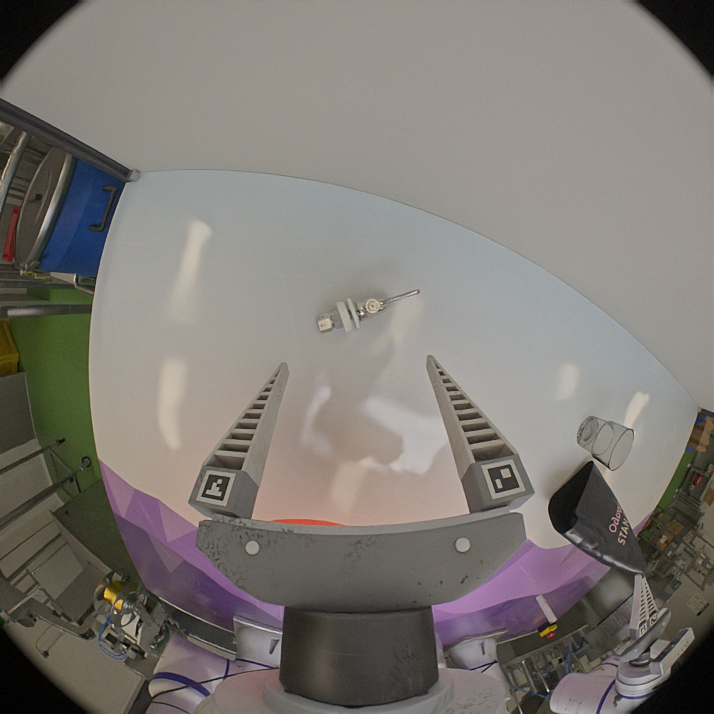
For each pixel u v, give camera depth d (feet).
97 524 2.386
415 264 0.904
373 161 0.634
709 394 0.669
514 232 0.742
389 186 0.766
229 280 0.906
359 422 0.992
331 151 0.623
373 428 0.996
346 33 0.190
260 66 0.275
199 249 0.883
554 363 0.963
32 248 0.669
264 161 0.737
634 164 0.190
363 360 0.956
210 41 0.172
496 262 0.900
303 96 0.383
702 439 2.719
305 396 0.975
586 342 0.949
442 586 0.178
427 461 1.023
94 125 0.310
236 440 0.383
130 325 0.925
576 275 0.782
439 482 1.041
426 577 0.190
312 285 0.914
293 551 0.223
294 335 0.940
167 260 0.885
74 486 4.052
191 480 1.047
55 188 0.613
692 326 0.419
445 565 0.198
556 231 0.595
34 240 0.661
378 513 1.065
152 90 0.269
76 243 1.011
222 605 1.281
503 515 0.238
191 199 0.845
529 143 0.331
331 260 0.901
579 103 0.165
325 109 0.427
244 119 0.478
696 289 0.283
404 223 0.880
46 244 0.756
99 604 0.887
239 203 0.857
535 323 0.936
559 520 0.962
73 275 1.792
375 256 0.899
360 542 0.233
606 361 0.965
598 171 0.279
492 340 0.947
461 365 0.961
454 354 0.954
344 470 1.026
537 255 0.816
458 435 0.377
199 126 0.492
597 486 0.861
